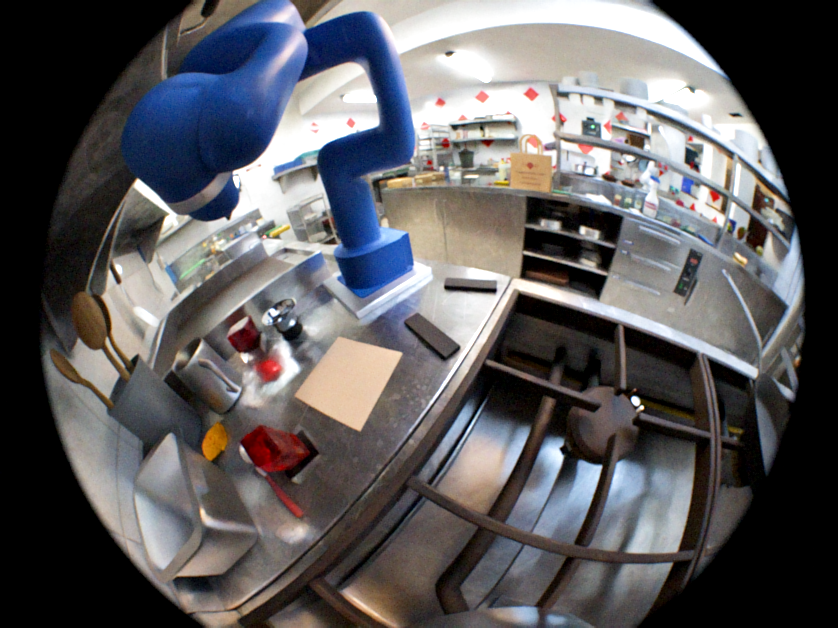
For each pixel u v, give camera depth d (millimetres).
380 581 176
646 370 241
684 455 169
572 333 300
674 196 1798
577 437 176
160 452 86
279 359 320
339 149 263
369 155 270
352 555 154
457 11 624
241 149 75
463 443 393
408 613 114
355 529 119
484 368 248
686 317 803
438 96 2785
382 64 146
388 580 179
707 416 84
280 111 87
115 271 166
